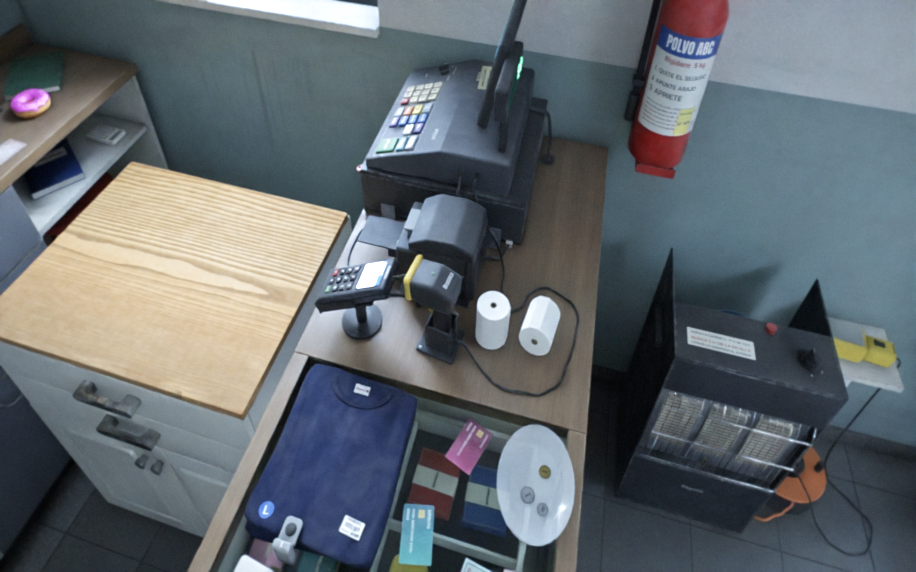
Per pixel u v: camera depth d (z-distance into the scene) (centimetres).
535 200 143.7
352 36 161.9
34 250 161.9
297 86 177.8
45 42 196.0
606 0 137.3
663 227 172.2
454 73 147.8
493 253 131.4
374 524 89.4
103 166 185.7
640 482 177.1
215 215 158.9
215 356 128.6
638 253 180.7
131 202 161.7
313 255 149.7
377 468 95.5
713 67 139.9
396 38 158.6
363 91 172.2
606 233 179.4
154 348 129.7
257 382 124.5
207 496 156.1
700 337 143.0
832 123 140.3
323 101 178.5
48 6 186.0
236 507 92.9
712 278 178.7
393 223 127.8
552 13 142.7
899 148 139.6
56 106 170.3
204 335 132.3
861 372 162.4
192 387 123.3
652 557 180.7
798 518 189.5
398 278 106.3
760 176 153.8
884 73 130.5
